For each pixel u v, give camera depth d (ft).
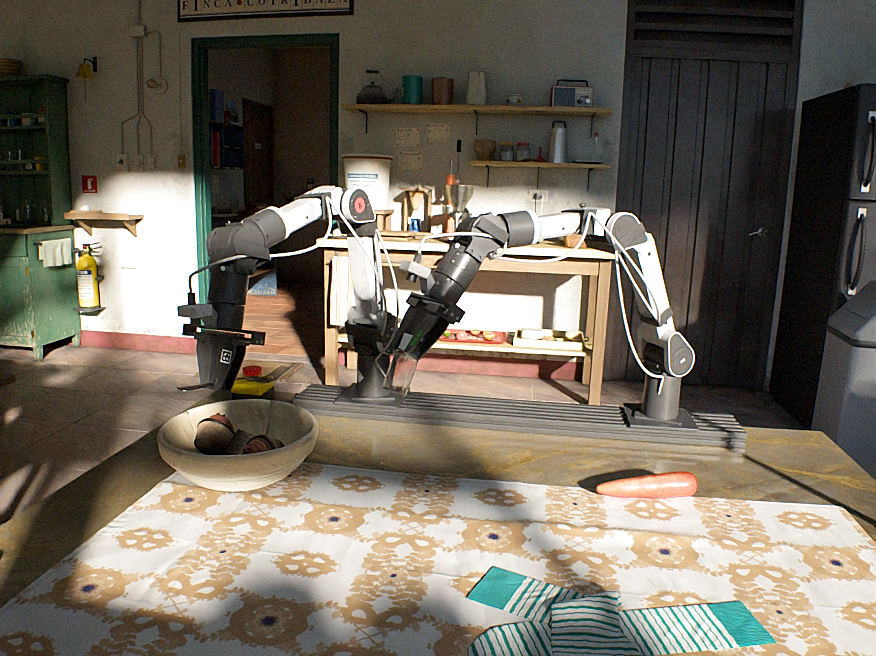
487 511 2.998
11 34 13.311
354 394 4.239
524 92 12.141
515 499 3.119
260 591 2.330
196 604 2.229
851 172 9.240
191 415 3.419
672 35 11.733
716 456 3.682
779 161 11.826
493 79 12.171
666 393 3.879
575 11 11.720
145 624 2.099
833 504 3.082
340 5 12.217
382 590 2.372
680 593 2.376
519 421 3.993
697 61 11.714
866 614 2.210
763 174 11.946
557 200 12.457
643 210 12.395
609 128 12.058
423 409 4.089
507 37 11.981
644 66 11.918
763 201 12.043
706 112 11.879
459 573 2.497
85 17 13.008
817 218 10.376
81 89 13.336
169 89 13.070
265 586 2.362
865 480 3.349
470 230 3.175
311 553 2.600
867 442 8.361
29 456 8.557
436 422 4.081
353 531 2.786
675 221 12.351
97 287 13.964
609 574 2.505
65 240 13.517
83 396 11.122
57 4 13.034
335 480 3.271
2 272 12.778
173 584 2.336
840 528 2.841
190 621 2.134
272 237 3.235
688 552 2.663
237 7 12.487
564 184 12.379
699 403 11.798
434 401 4.257
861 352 8.173
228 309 3.044
